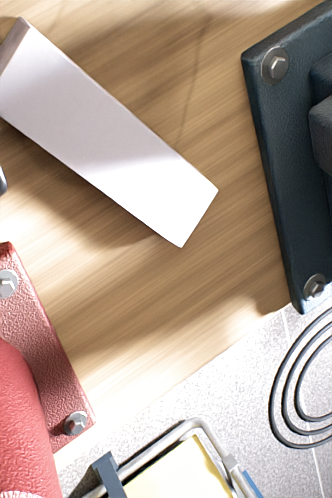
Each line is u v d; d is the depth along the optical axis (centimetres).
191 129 42.5
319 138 39.0
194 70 40.9
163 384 50.5
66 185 40.2
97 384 47.6
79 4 36.1
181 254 46.2
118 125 37.7
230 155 44.7
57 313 43.6
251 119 44.2
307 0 42.4
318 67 41.7
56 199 40.3
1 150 37.5
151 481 180.0
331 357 208.2
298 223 47.7
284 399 204.5
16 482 32.9
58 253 41.8
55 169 39.4
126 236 43.6
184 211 42.1
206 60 41.0
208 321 49.9
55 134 36.2
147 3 37.8
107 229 42.7
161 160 39.9
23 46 33.6
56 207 40.5
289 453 218.8
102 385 47.8
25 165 38.5
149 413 182.7
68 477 178.9
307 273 50.2
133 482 181.5
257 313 51.9
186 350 50.1
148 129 38.6
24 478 33.5
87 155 37.6
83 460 178.8
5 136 37.3
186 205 42.0
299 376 204.4
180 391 184.6
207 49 40.7
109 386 48.2
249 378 195.1
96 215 41.9
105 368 47.3
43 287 42.3
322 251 49.9
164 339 48.7
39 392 43.7
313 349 202.8
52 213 40.5
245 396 197.6
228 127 43.7
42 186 39.5
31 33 33.5
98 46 37.6
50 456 37.3
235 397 195.8
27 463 34.3
